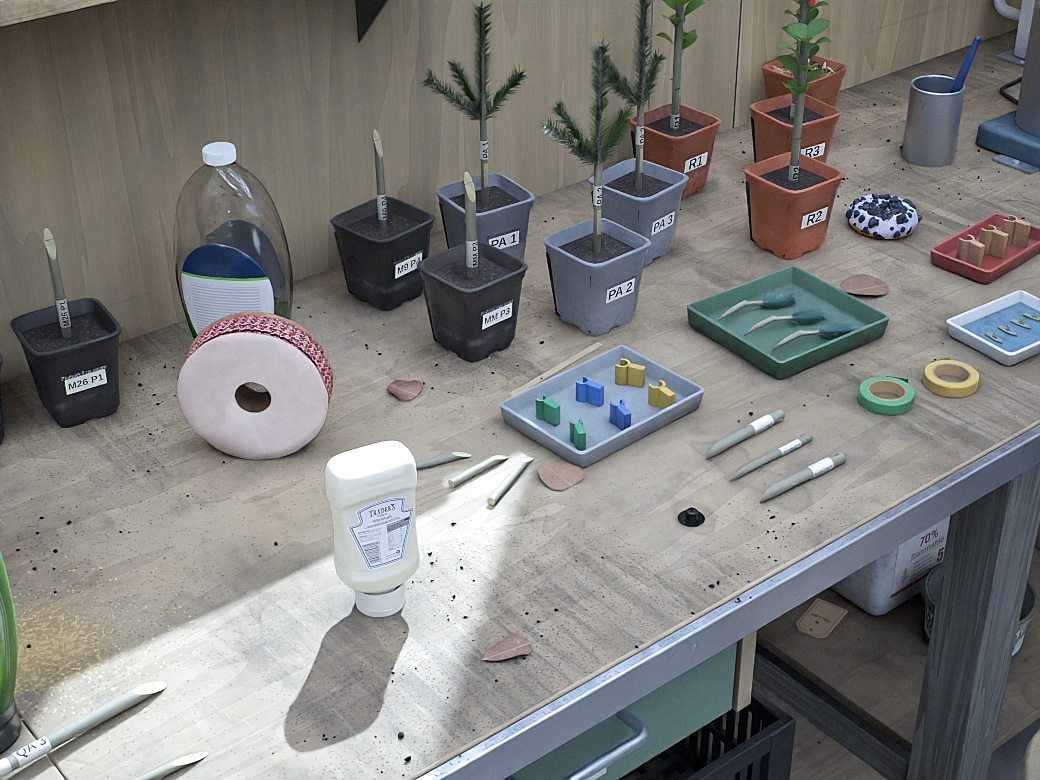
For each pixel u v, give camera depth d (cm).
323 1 166.5
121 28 153.3
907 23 231.0
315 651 125.2
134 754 115.8
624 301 166.9
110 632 127.4
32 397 158.1
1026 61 202.6
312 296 175.5
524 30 185.6
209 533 138.6
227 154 148.4
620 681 123.0
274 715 119.1
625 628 127.2
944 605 179.8
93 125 155.7
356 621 128.3
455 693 121.0
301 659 124.5
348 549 124.0
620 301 166.4
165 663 124.2
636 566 134.0
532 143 193.9
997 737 204.6
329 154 175.3
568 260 163.4
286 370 142.9
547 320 170.3
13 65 148.0
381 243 165.9
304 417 145.6
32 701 120.7
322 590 131.7
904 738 204.7
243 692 121.3
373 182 180.8
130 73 155.9
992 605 174.5
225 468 147.1
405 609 129.5
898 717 207.9
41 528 139.5
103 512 141.4
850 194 196.6
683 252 183.7
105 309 154.0
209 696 121.0
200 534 138.4
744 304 169.4
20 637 127.1
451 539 137.5
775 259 181.9
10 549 137.0
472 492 143.4
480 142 172.3
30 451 149.9
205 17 158.5
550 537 137.5
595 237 164.9
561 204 195.1
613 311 166.5
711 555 135.1
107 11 151.6
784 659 219.6
